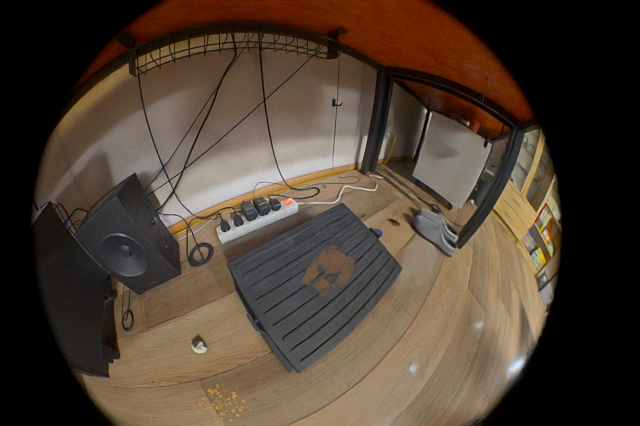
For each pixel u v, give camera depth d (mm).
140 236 241
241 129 444
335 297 294
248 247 484
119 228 188
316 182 778
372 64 353
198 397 156
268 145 547
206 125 364
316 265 327
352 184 781
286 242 352
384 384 193
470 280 338
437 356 199
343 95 524
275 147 570
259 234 523
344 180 808
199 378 196
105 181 205
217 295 365
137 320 249
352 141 770
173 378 171
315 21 129
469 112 282
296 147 622
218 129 398
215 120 370
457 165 500
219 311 334
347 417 145
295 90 426
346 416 147
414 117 920
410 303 336
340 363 252
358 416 141
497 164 561
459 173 508
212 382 198
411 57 175
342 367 244
